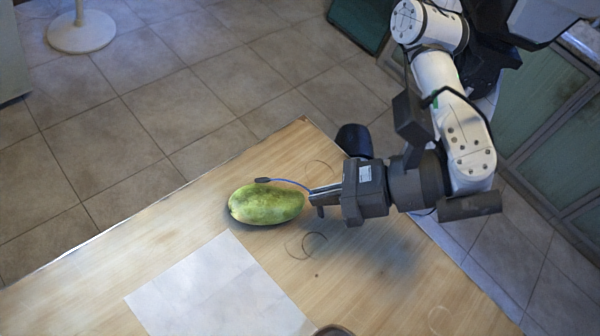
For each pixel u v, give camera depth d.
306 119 0.850
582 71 1.358
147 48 2.028
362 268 0.639
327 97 2.033
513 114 1.707
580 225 1.577
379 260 0.654
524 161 1.735
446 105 0.535
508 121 1.742
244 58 2.113
